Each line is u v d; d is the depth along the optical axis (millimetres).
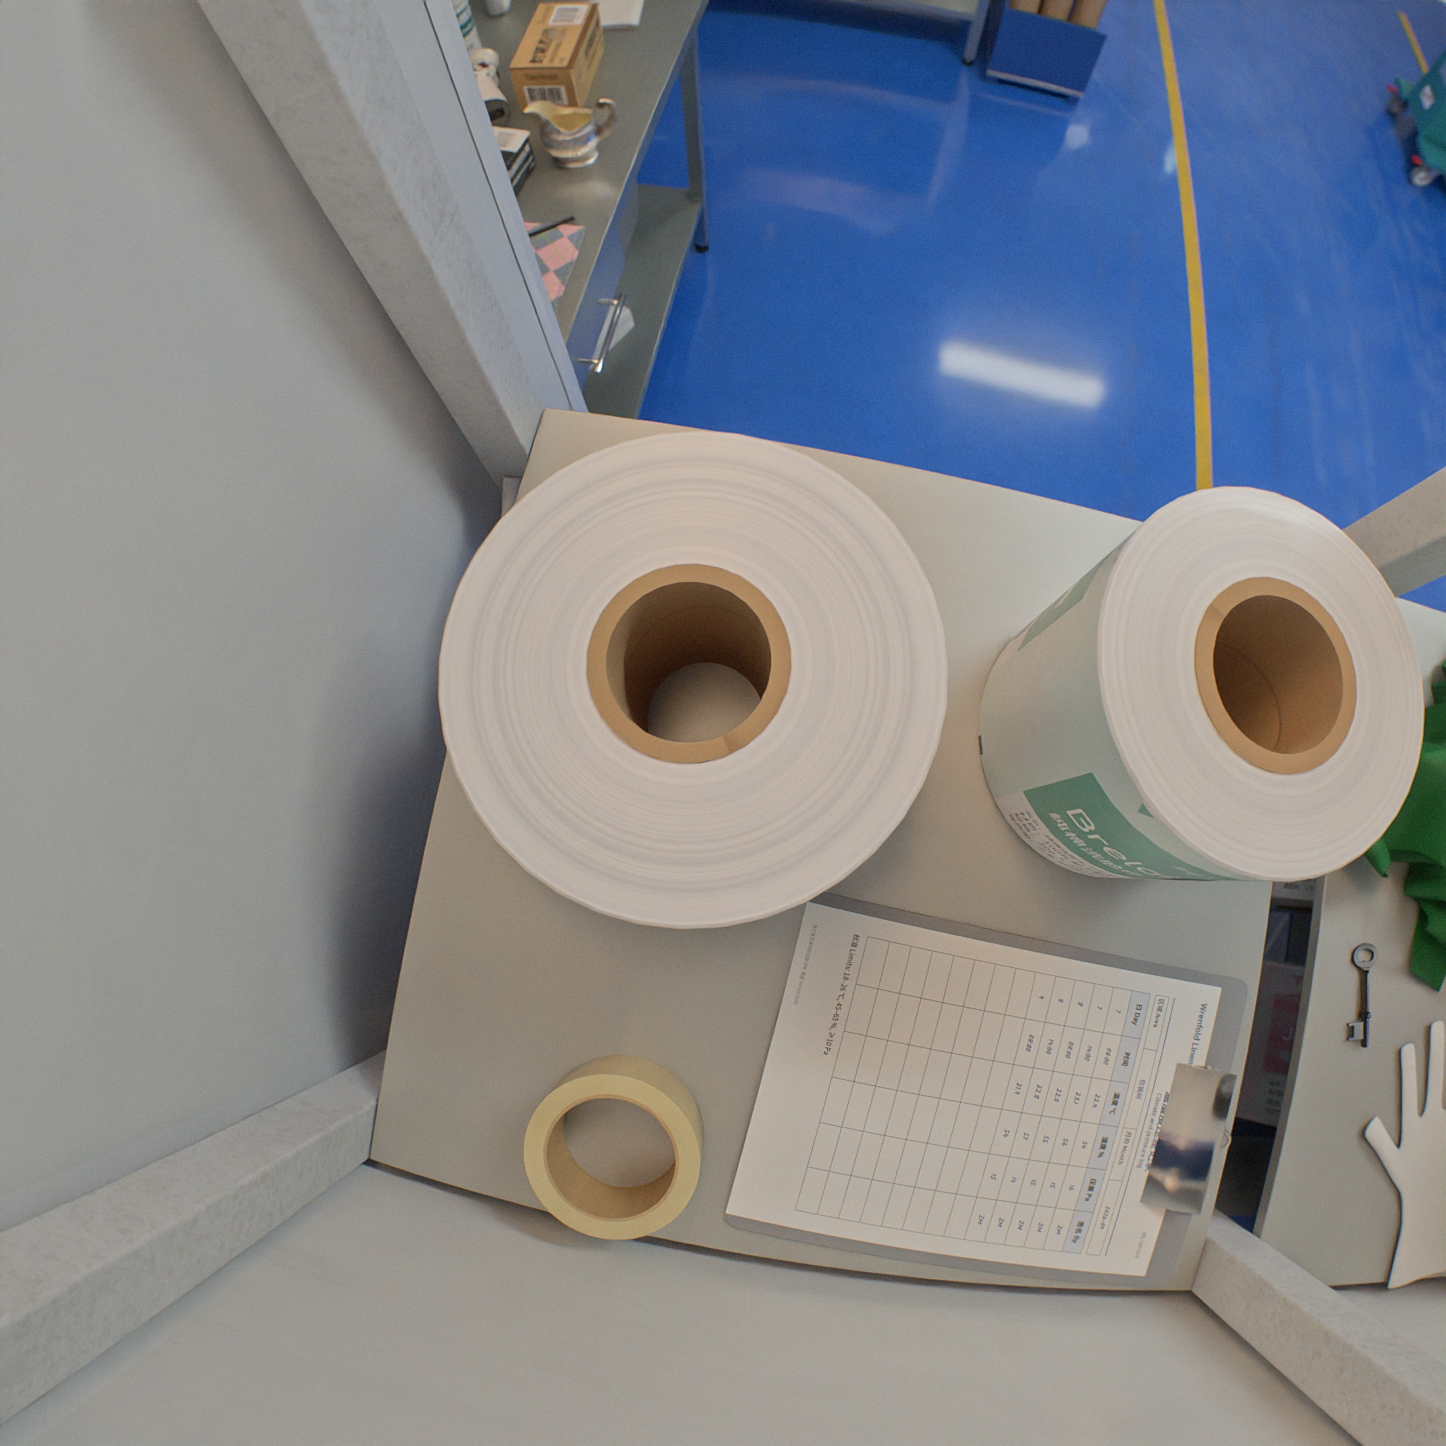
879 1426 303
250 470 334
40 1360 175
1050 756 391
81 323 214
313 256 333
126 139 203
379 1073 519
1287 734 356
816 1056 471
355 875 521
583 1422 276
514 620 366
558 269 1154
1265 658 377
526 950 486
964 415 2038
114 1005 289
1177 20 2437
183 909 336
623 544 373
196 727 331
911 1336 392
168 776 316
